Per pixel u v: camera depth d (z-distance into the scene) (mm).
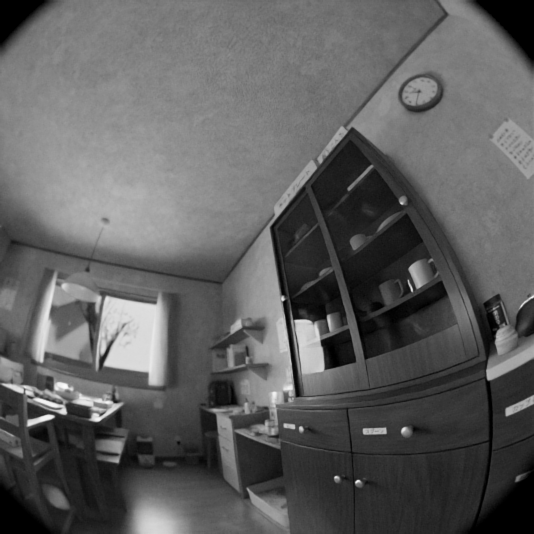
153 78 819
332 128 1263
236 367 1660
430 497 141
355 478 344
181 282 2767
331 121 1214
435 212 672
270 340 1669
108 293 2235
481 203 470
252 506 734
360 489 309
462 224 555
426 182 711
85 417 628
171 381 1973
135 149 1222
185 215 1886
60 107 703
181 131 1192
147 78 806
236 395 2035
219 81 932
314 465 486
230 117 1162
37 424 305
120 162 1277
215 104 1066
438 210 659
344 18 539
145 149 1245
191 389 2109
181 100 998
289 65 868
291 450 603
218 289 2994
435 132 633
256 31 663
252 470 1006
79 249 2025
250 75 919
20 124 587
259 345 1809
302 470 518
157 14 447
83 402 1002
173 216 1873
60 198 1355
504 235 381
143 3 343
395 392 412
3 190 932
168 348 2140
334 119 1199
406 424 310
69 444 985
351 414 456
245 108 1117
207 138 1275
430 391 294
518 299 309
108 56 574
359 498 292
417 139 735
